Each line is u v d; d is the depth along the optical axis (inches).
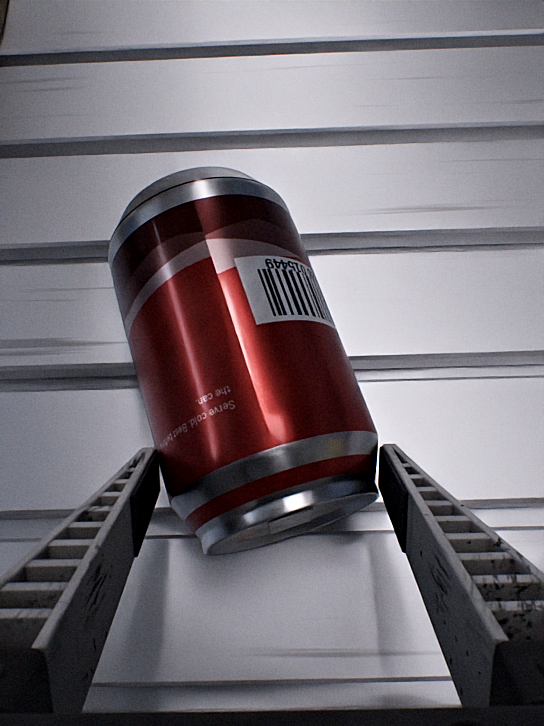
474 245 10.67
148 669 8.00
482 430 9.01
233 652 8.04
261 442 6.35
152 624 8.19
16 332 9.81
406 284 9.91
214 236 7.26
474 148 10.84
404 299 9.81
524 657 3.58
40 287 10.09
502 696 3.61
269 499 6.38
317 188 10.63
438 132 11.20
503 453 8.87
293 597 8.26
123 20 12.24
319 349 7.04
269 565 8.42
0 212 10.66
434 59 11.62
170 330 7.05
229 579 8.37
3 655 3.67
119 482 6.36
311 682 7.92
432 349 9.49
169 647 8.08
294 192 10.61
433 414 9.12
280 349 6.78
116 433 9.16
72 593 4.32
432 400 9.19
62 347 9.69
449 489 8.71
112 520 5.46
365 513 9.09
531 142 10.85
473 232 10.28
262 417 6.44
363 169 10.75
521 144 10.84
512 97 11.23
